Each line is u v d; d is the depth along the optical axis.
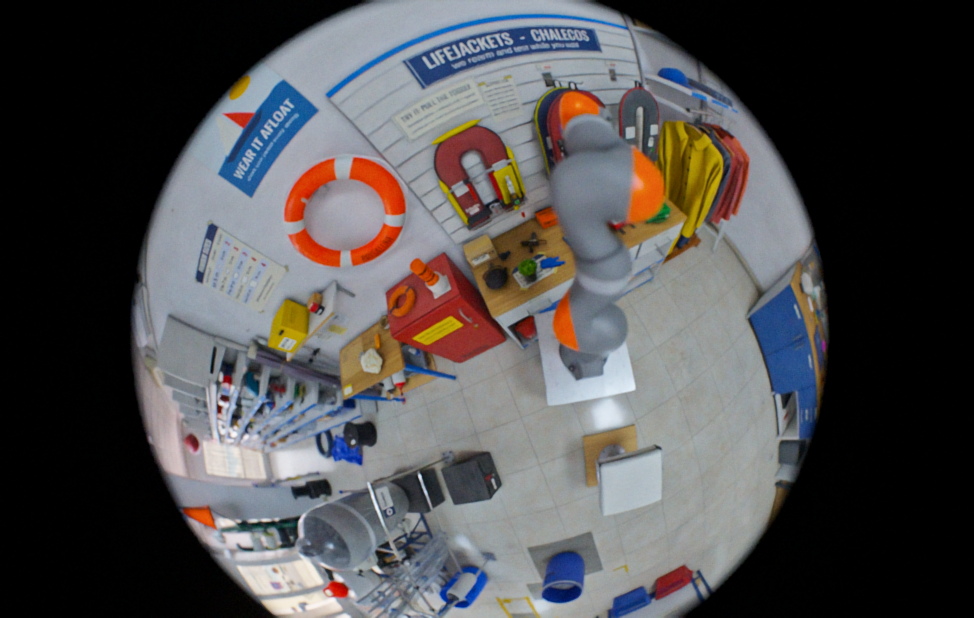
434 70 0.346
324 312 1.039
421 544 1.522
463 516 1.609
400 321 1.220
